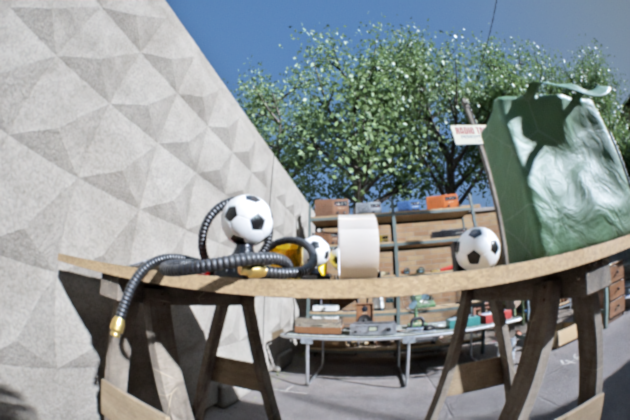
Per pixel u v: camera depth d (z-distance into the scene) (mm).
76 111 511
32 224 370
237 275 322
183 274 247
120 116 715
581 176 268
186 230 1096
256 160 1917
